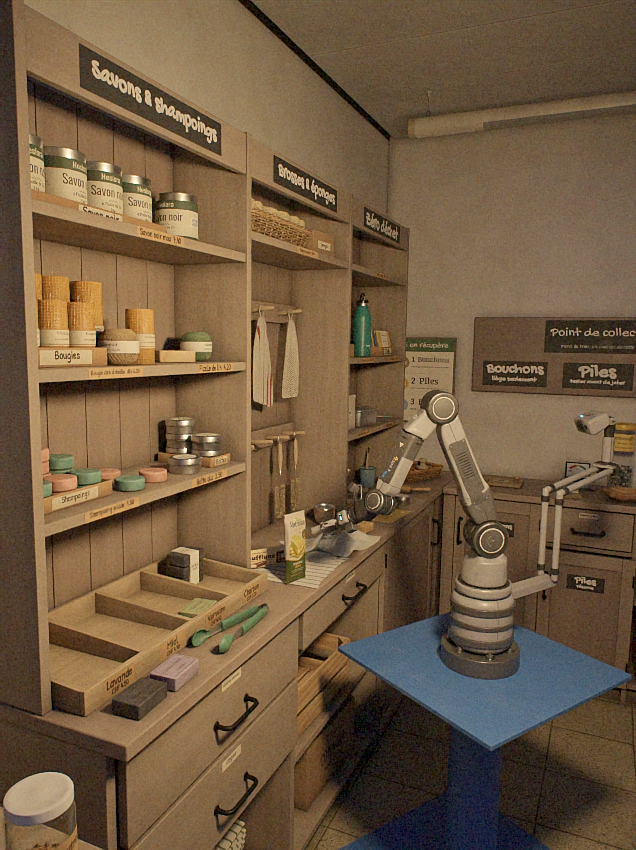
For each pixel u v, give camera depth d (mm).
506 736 1395
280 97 2253
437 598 3074
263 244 1733
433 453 3404
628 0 1949
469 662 1638
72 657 1299
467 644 1655
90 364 1230
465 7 2004
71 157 1183
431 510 2925
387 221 2599
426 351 3327
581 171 2976
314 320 2335
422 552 2854
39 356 1124
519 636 1878
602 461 1935
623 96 2358
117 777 1113
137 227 1257
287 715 1657
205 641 1404
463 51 2304
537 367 3107
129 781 1094
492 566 1639
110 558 1570
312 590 1704
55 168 1170
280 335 2297
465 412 3313
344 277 2271
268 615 1543
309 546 1993
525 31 2151
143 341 1361
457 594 1689
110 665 1270
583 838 2038
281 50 2238
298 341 2370
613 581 2748
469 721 1449
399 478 1624
